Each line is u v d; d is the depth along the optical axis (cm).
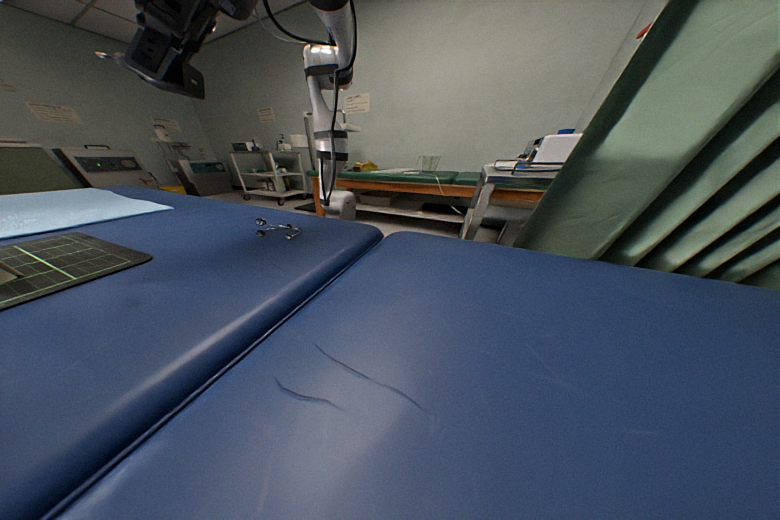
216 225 35.5
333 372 11.4
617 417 9.5
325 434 8.8
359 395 10.2
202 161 294.1
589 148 28.5
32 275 20.1
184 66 17.6
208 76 262.9
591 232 29.5
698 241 25.3
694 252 25.4
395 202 199.1
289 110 237.0
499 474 7.7
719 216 23.9
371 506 7.0
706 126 20.0
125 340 13.4
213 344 13.6
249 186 354.2
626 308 16.3
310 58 40.9
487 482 7.5
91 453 9.0
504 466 7.9
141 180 244.6
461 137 176.0
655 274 21.6
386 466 7.9
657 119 22.6
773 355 12.5
